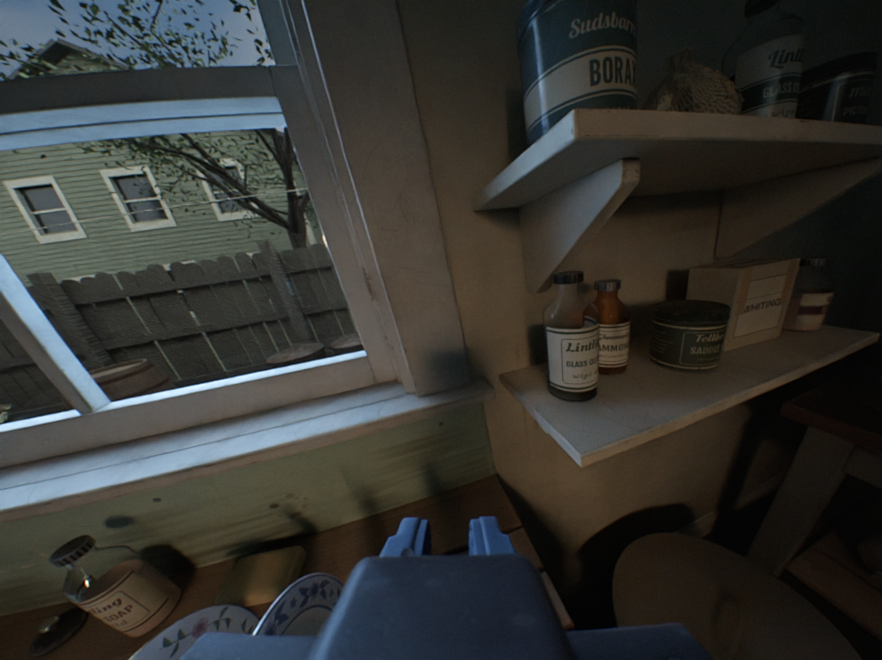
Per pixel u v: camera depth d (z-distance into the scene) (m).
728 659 0.365
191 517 0.333
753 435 0.777
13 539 0.276
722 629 0.405
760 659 0.360
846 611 0.536
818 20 0.388
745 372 0.318
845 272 0.645
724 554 0.525
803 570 0.631
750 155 0.220
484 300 0.373
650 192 0.365
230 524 0.353
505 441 0.473
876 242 0.651
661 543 0.569
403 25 0.252
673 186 0.338
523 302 0.393
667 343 0.344
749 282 0.343
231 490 0.338
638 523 0.737
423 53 0.265
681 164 0.225
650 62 0.334
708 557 0.523
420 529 0.083
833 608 0.646
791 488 0.586
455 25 0.264
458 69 0.278
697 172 0.267
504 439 0.470
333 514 0.397
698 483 0.769
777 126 0.180
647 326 0.485
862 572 0.595
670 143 0.166
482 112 0.298
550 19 0.181
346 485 0.387
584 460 0.234
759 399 0.712
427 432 0.398
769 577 0.472
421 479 0.425
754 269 0.338
